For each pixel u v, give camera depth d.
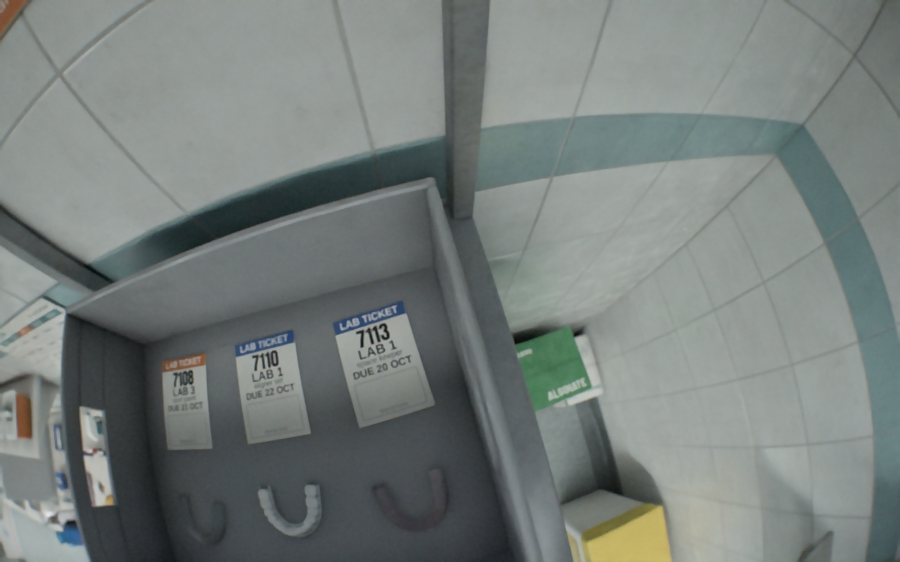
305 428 0.297
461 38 0.179
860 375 0.292
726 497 0.698
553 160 0.369
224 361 0.320
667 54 0.234
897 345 0.201
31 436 0.372
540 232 0.535
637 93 0.283
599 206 0.499
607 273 0.864
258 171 0.269
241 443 0.291
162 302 0.258
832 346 0.371
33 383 0.429
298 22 0.161
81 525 0.133
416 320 0.334
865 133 0.208
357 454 0.290
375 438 0.295
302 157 0.273
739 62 0.235
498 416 0.178
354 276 0.326
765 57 0.221
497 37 0.209
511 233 0.515
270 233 0.227
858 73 0.170
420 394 0.308
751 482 0.599
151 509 0.238
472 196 0.348
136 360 0.303
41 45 0.063
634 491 1.315
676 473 0.980
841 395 0.339
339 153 0.283
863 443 0.256
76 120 0.131
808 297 0.432
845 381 0.332
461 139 0.267
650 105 0.301
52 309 0.286
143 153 0.195
